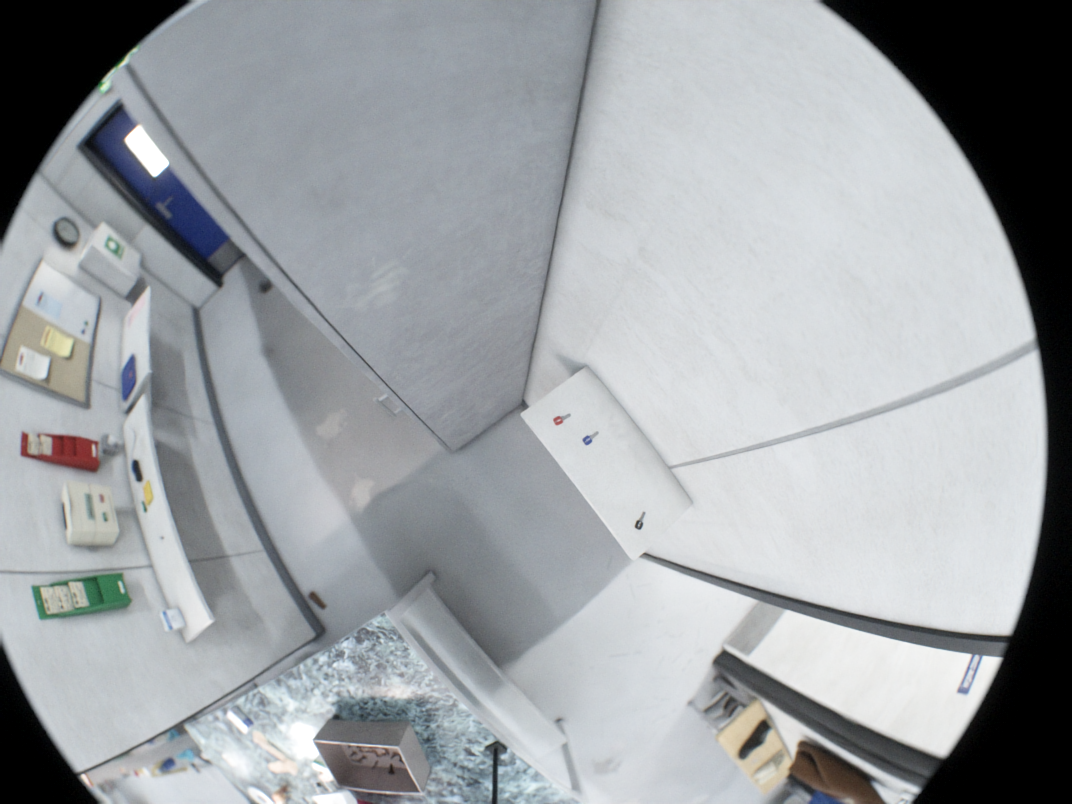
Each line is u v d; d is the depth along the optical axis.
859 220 0.123
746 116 0.144
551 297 0.774
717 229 0.291
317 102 0.138
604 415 0.828
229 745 0.697
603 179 0.377
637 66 0.176
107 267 0.680
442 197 0.338
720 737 0.999
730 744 0.980
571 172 0.413
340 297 0.380
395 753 0.771
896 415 0.184
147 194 0.811
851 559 0.324
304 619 1.434
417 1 0.077
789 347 0.304
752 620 1.475
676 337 0.497
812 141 0.108
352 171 0.231
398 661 0.858
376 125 0.196
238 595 1.100
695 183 0.266
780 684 0.940
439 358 0.729
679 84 0.166
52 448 0.326
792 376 0.323
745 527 0.614
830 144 0.093
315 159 0.192
